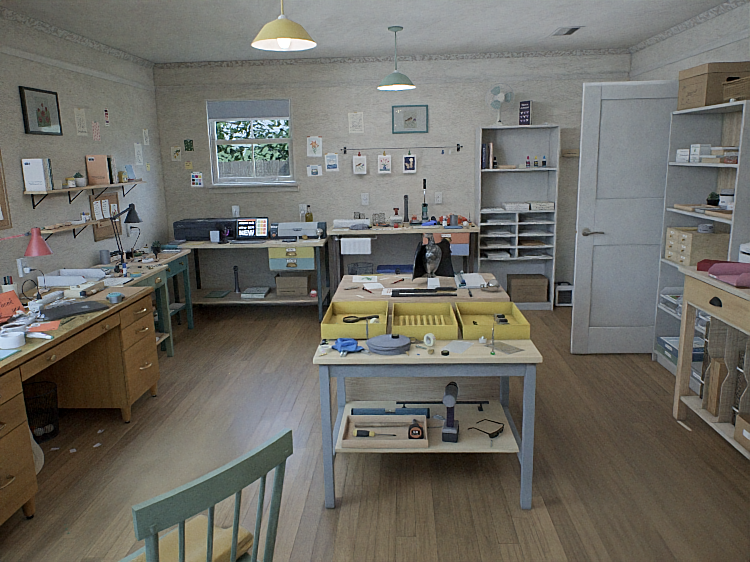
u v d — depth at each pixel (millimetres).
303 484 2847
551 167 5718
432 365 2494
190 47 5039
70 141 4389
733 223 3292
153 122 5860
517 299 5874
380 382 3254
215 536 1680
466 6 3862
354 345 2581
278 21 2622
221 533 1682
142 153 5602
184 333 5377
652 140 4220
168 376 4316
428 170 5943
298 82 5804
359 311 3104
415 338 2642
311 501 2705
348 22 4242
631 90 4147
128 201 5303
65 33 4280
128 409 3535
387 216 6059
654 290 4446
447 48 5384
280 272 6233
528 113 5587
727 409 3038
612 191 4307
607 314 4501
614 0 3800
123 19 3990
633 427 3349
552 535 2425
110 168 4670
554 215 5676
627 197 4311
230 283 6283
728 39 3936
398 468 2972
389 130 5878
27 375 2563
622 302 4476
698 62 4364
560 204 5956
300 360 4588
